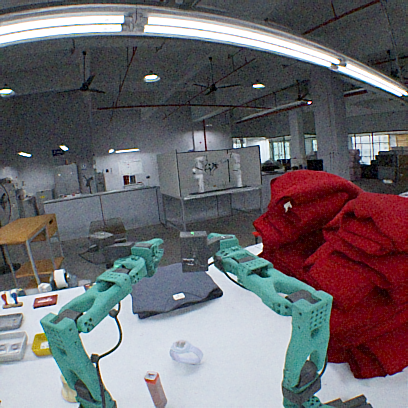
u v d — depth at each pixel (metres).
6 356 0.443
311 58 1.210
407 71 5.870
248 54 4.571
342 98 6.152
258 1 3.568
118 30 0.778
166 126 14.277
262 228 0.898
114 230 3.692
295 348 0.262
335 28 5.084
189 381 0.463
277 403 0.378
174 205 5.428
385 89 1.764
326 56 1.174
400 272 0.354
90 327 0.273
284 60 4.899
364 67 1.355
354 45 4.889
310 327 0.260
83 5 0.632
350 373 0.409
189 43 3.900
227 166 5.774
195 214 5.675
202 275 0.922
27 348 0.523
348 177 6.565
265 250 1.020
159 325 0.684
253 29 0.945
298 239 0.839
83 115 8.227
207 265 0.406
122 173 13.489
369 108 12.698
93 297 0.327
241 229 4.774
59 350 0.252
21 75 5.360
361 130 14.023
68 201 4.807
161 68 7.262
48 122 7.664
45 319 0.250
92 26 0.722
